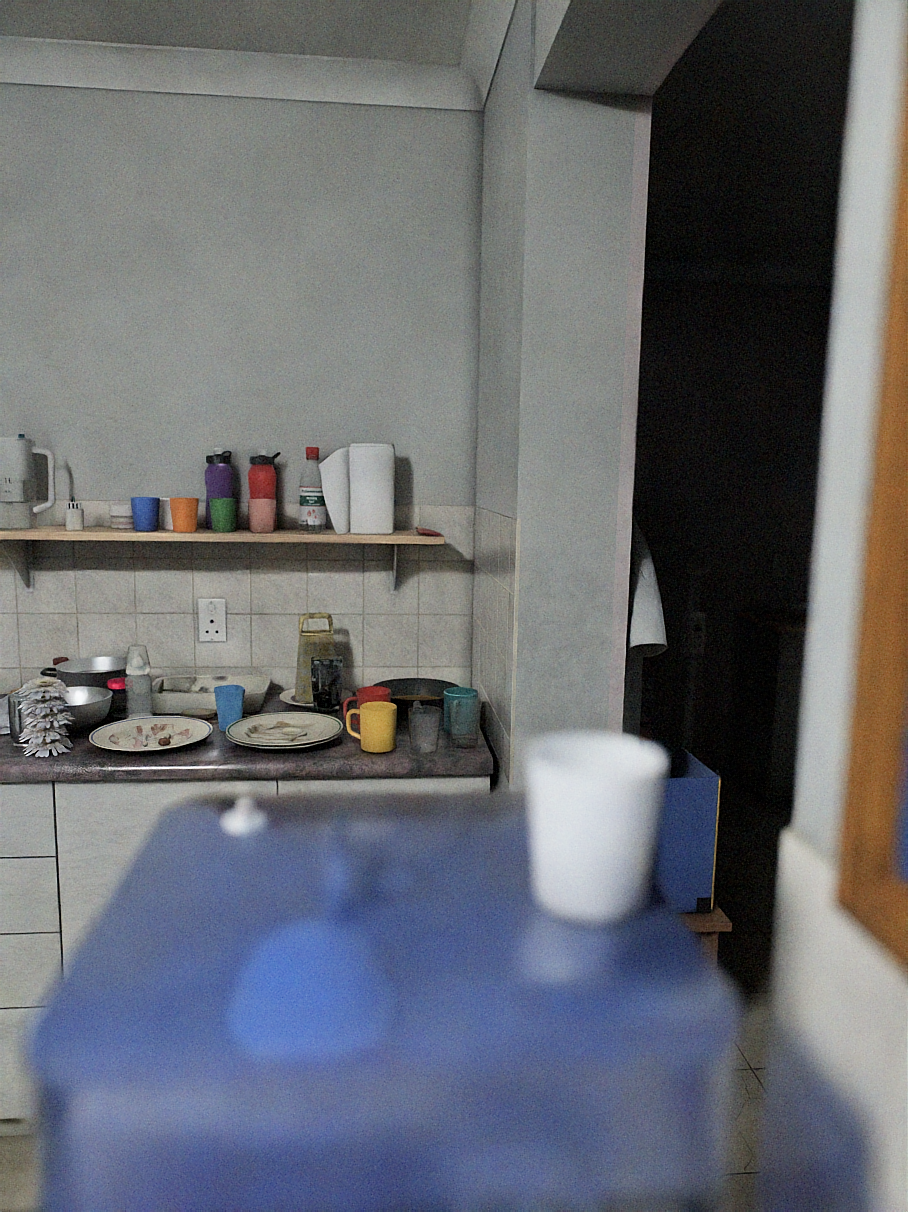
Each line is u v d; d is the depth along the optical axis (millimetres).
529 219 1629
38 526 2264
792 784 4101
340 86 2198
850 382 534
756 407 4260
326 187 2242
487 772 1886
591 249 1648
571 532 1724
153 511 2158
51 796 1831
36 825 1837
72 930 1878
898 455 416
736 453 4284
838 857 462
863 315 520
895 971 472
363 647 2429
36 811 1832
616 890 459
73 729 1996
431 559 2410
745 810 4030
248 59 2134
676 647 4403
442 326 2320
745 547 4359
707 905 2140
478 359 2338
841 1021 526
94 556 2323
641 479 4258
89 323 2236
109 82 2153
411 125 2239
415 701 2119
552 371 1674
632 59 1478
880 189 503
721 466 4287
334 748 1935
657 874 2111
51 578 2321
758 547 4366
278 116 2206
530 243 1635
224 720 2029
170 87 2168
